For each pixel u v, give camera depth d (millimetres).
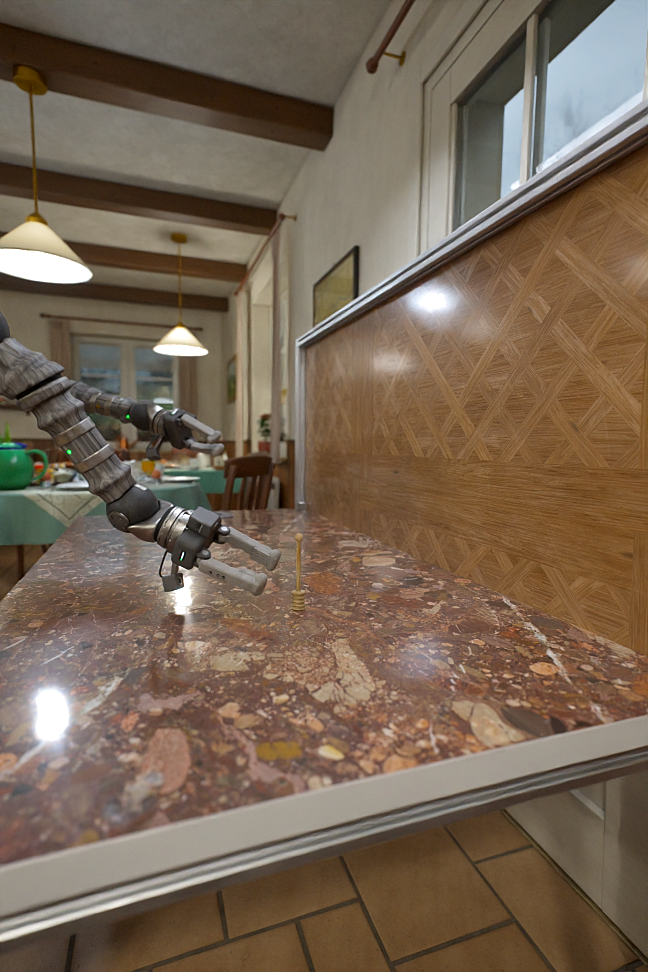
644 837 952
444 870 1146
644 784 949
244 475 2012
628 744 449
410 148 1698
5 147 2788
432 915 1039
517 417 773
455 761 388
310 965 942
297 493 1812
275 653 574
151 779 360
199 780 360
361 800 363
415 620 686
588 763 449
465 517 903
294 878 1121
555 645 607
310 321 2805
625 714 455
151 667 537
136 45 2061
